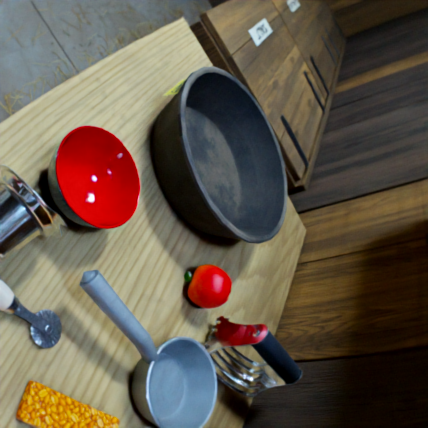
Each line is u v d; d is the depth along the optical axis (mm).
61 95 481
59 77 1501
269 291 765
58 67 1502
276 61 1233
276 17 1380
